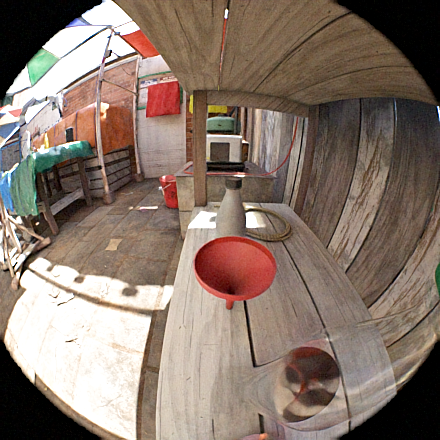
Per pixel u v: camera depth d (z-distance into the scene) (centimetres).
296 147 73.8
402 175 17.3
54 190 139.6
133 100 153.2
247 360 16.6
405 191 17.1
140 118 179.1
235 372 14.8
